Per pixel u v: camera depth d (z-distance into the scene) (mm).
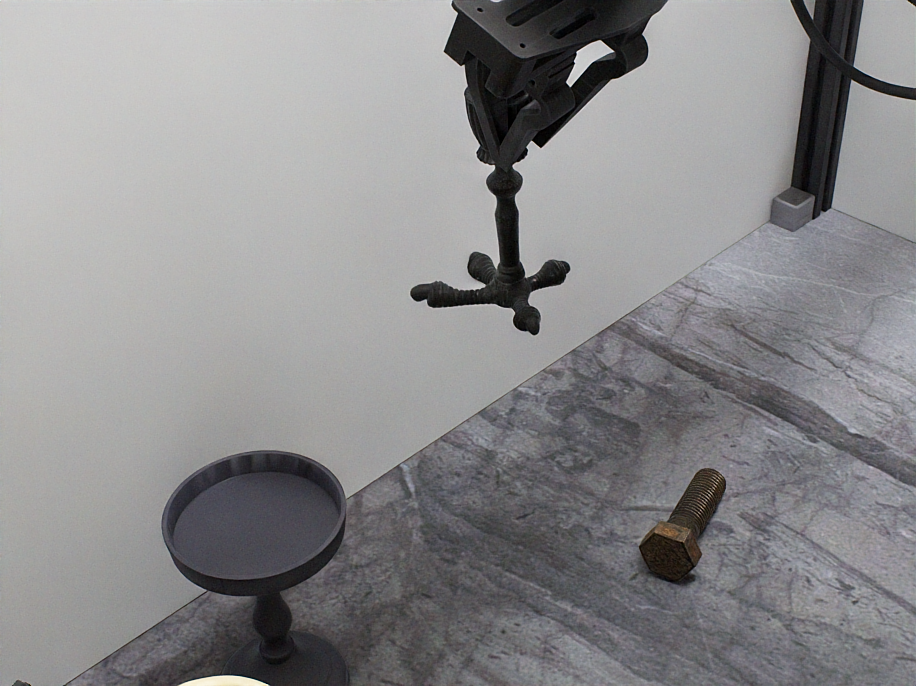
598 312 1112
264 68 755
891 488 968
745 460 996
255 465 792
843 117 1210
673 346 1108
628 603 888
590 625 874
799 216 1233
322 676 821
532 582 906
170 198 746
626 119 1025
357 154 835
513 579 908
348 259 869
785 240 1230
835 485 972
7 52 640
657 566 901
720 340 1113
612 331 1127
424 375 979
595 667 847
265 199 796
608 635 867
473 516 957
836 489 969
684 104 1073
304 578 725
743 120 1148
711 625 871
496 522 952
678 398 1055
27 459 751
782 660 847
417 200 893
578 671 845
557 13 583
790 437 1015
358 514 962
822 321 1130
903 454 996
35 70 654
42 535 782
